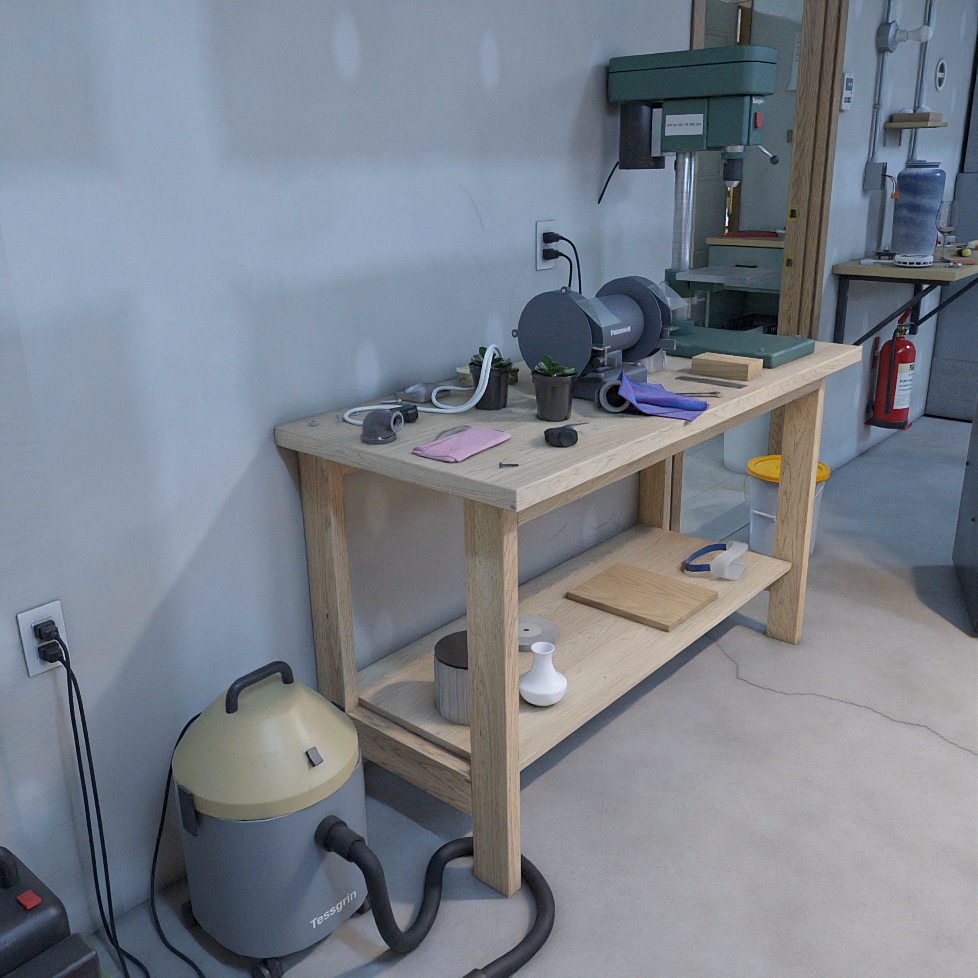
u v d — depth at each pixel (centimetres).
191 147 159.1
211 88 159.7
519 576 254.7
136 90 150.2
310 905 161.0
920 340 472.1
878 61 365.4
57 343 148.7
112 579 164.0
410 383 209.1
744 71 212.3
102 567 162.2
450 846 190.8
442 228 207.0
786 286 366.7
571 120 232.9
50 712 160.3
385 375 203.0
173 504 170.2
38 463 150.3
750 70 212.2
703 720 236.5
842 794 208.4
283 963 167.8
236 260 169.9
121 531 163.5
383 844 196.3
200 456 172.4
